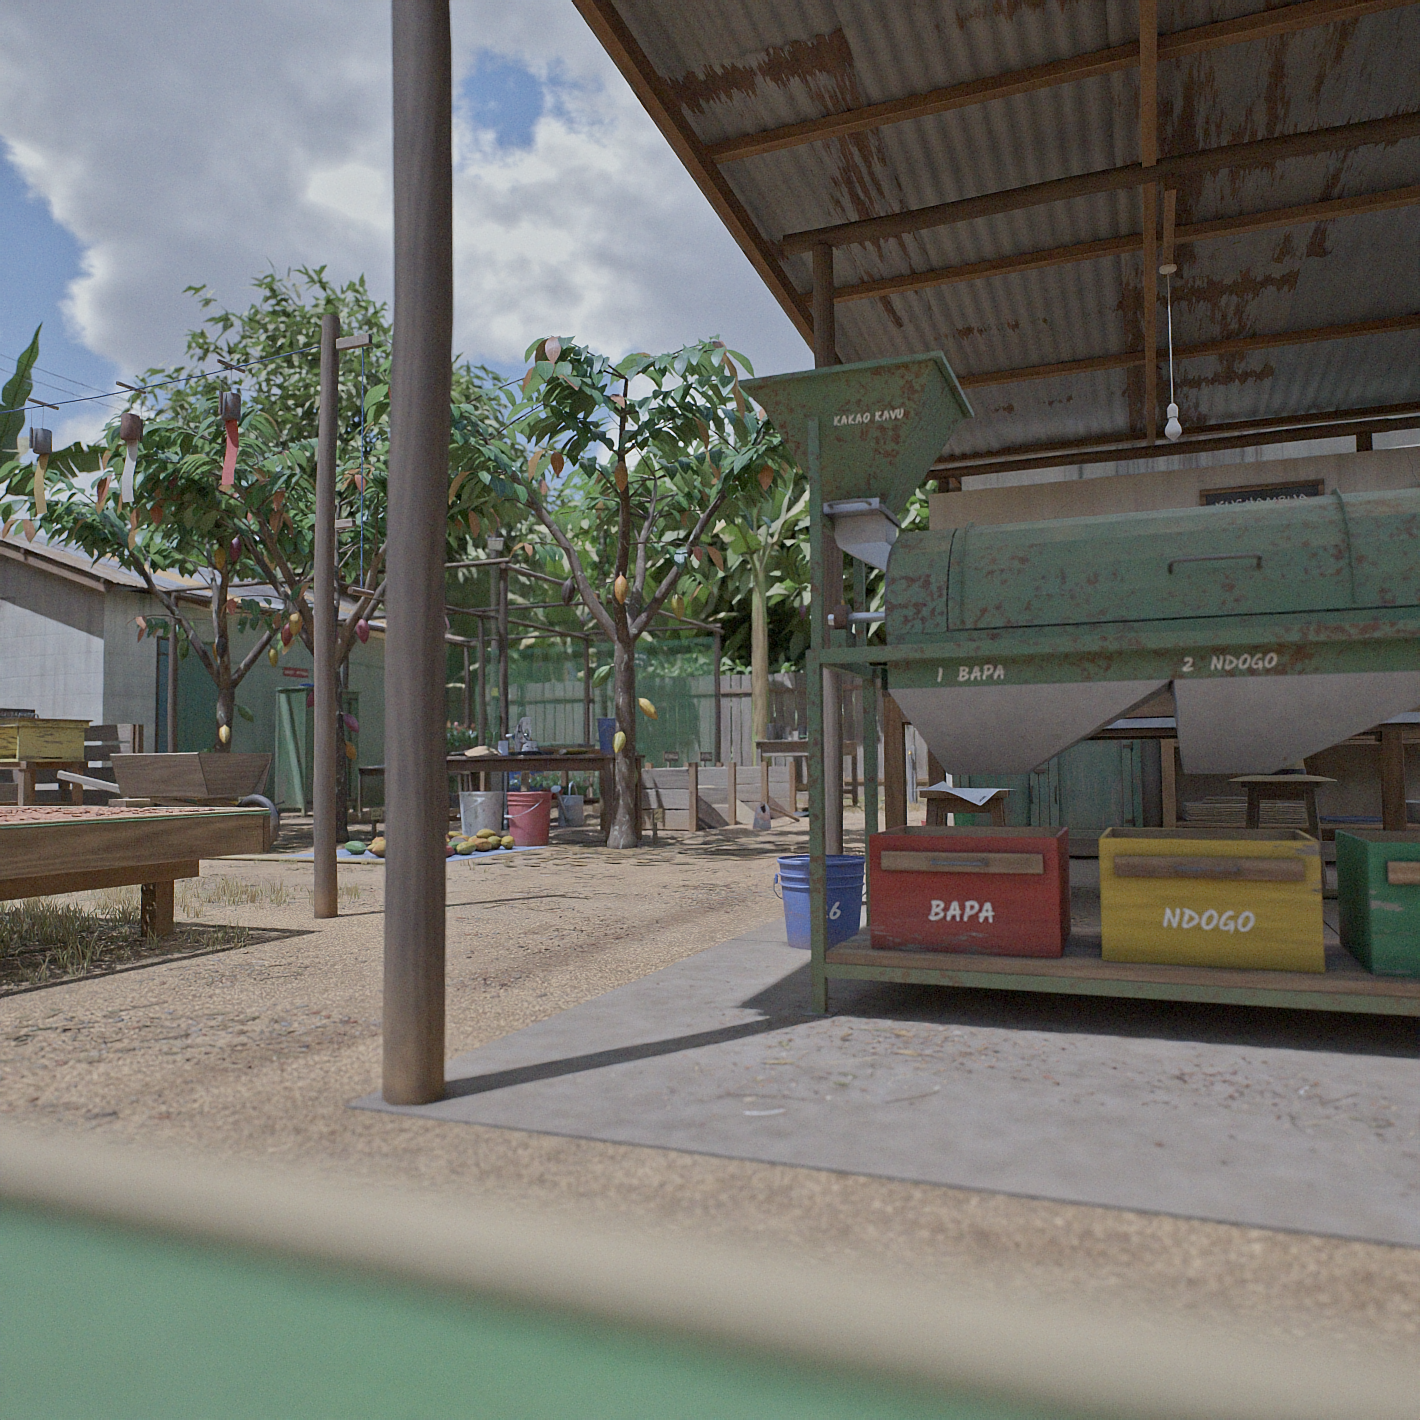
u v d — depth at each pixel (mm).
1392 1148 1550
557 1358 194
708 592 20456
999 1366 175
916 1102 1780
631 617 7385
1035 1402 172
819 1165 1507
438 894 1835
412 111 1887
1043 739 2403
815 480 2526
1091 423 6583
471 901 4506
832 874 3219
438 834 1841
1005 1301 188
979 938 2355
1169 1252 1239
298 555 8966
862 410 2530
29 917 4028
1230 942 2175
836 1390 183
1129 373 5901
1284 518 2228
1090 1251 1244
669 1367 190
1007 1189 1416
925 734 2486
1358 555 2126
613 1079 1927
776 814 11025
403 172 1888
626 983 2790
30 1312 213
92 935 3687
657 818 7515
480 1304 213
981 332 5410
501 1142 1623
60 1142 273
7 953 3342
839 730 4197
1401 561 2094
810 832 2432
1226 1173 1463
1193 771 2346
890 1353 181
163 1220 241
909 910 2412
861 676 2844
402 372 1865
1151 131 3662
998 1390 175
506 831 9231
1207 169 3810
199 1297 218
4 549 12476
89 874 3356
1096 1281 1172
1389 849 2081
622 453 6589
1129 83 3660
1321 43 3468
